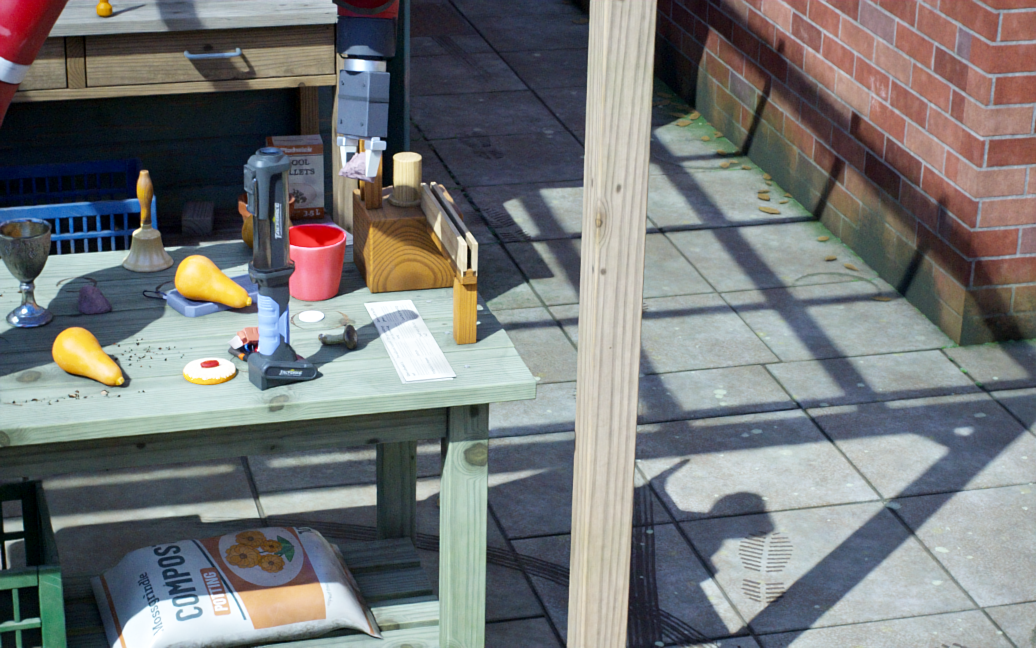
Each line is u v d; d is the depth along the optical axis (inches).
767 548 169.47
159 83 184.54
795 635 157.43
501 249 227.93
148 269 139.06
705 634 157.19
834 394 196.09
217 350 127.99
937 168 208.16
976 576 165.98
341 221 192.95
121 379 122.55
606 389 126.86
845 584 164.54
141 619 135.10
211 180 212.96
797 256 227.82
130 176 204.22
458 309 128.54
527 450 184.36
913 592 163.67
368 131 118.41
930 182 209.89
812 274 222.83
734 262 225.91
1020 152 200.37
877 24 218.81
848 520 174.09
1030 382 199.35
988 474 181.89
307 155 205.34
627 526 130.81
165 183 211.90
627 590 132.57
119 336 129.60
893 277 219.74
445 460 128.78
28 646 135.53
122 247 198.96
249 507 174.06
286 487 177.24
